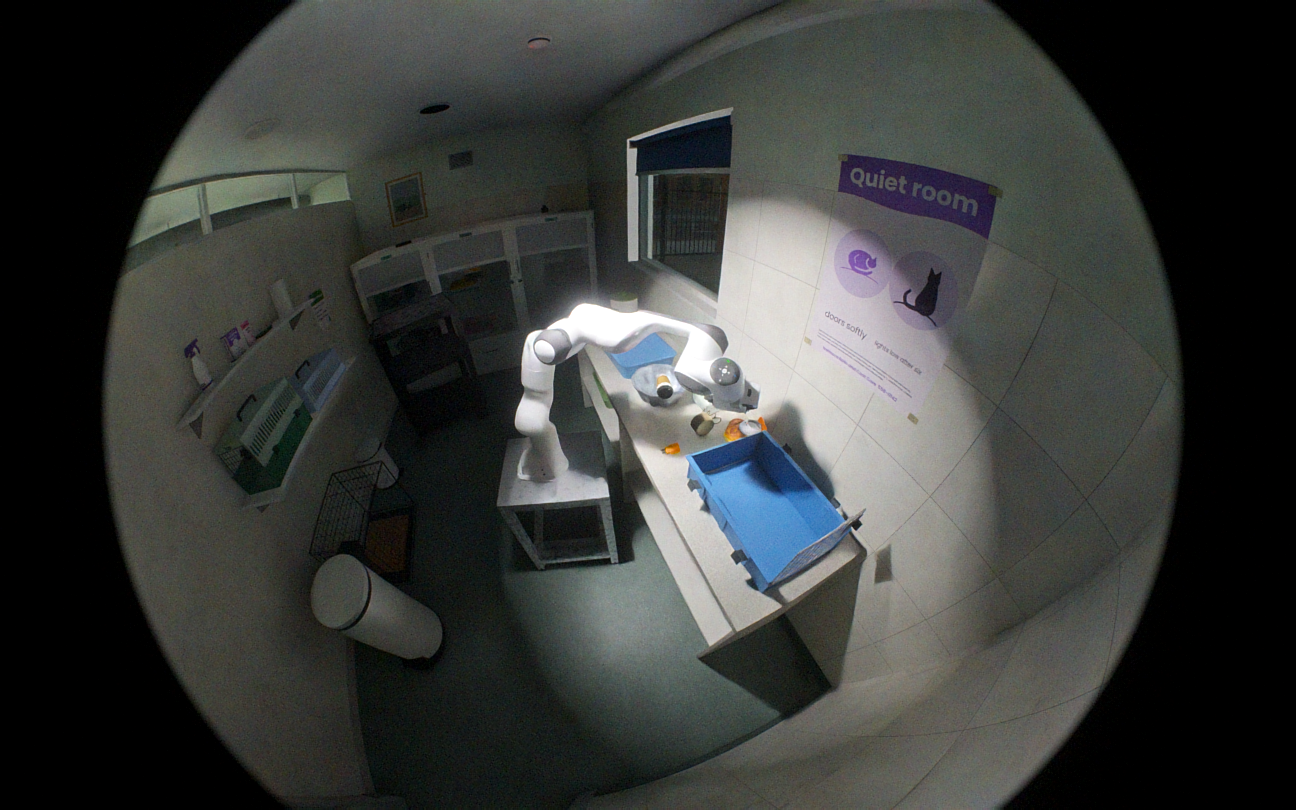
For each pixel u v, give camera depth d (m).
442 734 0.783
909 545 0.644
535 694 1.059
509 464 1.325
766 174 0.816
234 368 0.587
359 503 1.634
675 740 0.906
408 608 1.035
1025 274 0.263
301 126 0.485
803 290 0.866
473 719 0.894
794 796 0.282
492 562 1.613
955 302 0.436
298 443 0.933
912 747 0.218
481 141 2.053
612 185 2.118
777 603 0.727
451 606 1.362
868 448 0.768
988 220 0.295
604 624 1.382
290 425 0.886
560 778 0.723
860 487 0.814
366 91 0.557
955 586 0.482
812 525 0.895
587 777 0.741
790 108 0.600
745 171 0.894
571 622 1.381
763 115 0.700
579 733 0.924
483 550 1.668
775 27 0.412
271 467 0.710
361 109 0.692
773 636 1.290
